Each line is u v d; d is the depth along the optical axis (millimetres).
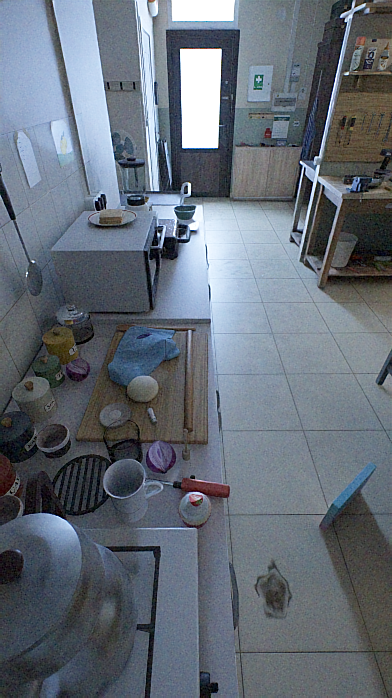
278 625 1213
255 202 5518
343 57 2577
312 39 4462
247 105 4924
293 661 1137
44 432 789
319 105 4495
